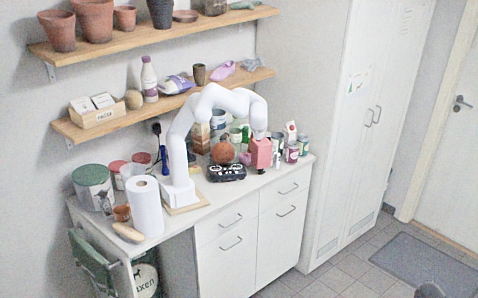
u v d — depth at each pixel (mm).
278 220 2562
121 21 1705
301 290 2998
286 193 2394
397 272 3172
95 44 1627
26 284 2160
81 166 1980
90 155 2041
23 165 1829
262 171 2302
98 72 1847
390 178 3483
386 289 3055
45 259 2166
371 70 2276
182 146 1892
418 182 3327
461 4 2511
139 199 1756
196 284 2355
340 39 2016
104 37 1623
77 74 1786
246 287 2711
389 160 3033
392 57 2353
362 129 2534
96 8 1528
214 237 2209
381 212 3670
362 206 3123
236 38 2277
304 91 2315
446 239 3473
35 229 2037
